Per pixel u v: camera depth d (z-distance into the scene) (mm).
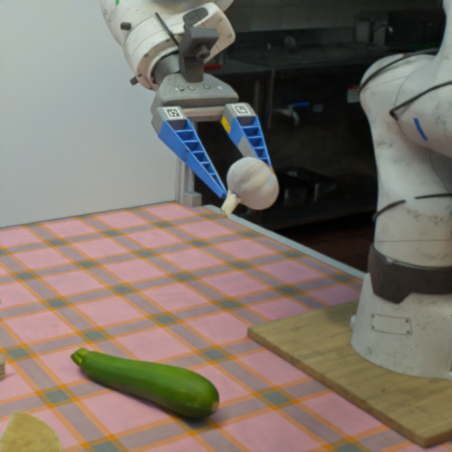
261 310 1202
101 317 1177
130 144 1659
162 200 1728
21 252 1434
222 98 925
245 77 3345
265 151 882
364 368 1004
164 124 880
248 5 4169
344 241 3919
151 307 1211
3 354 1066
